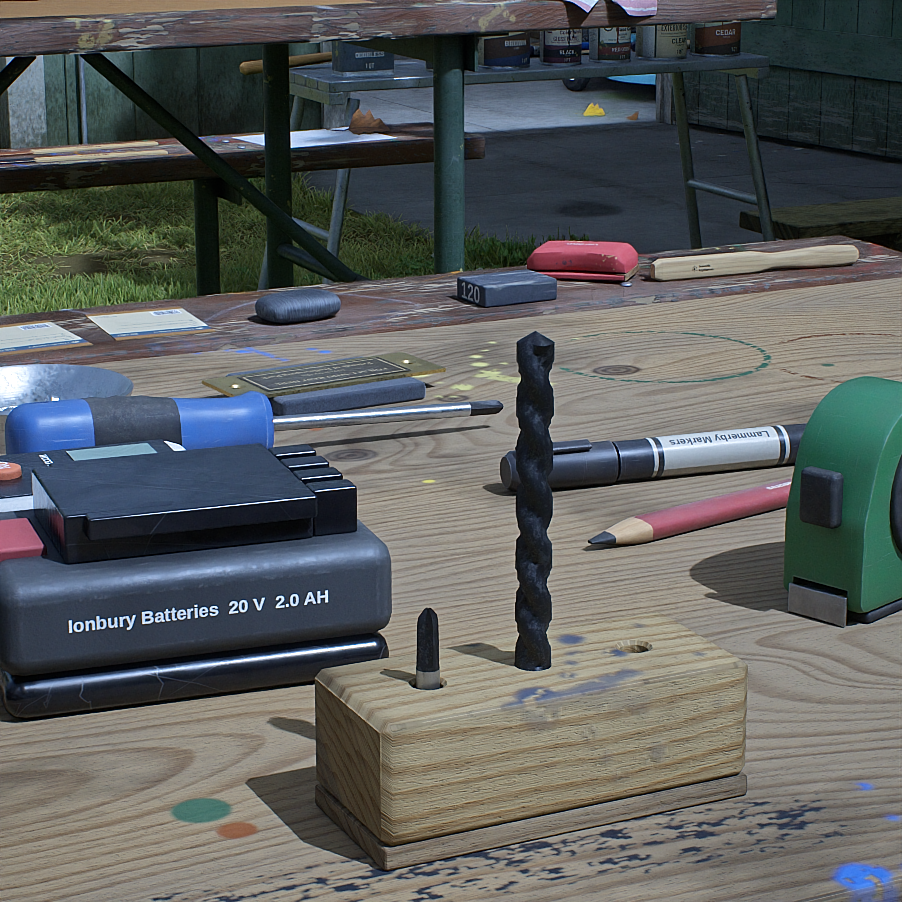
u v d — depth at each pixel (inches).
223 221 230.15
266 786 24.38
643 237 219.37
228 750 25.31
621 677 23.26
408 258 201.69
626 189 246.63
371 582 26.96
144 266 207.48
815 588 29.27
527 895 21.93
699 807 23.85
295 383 39.74
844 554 28.86
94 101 262.62
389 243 216.16
